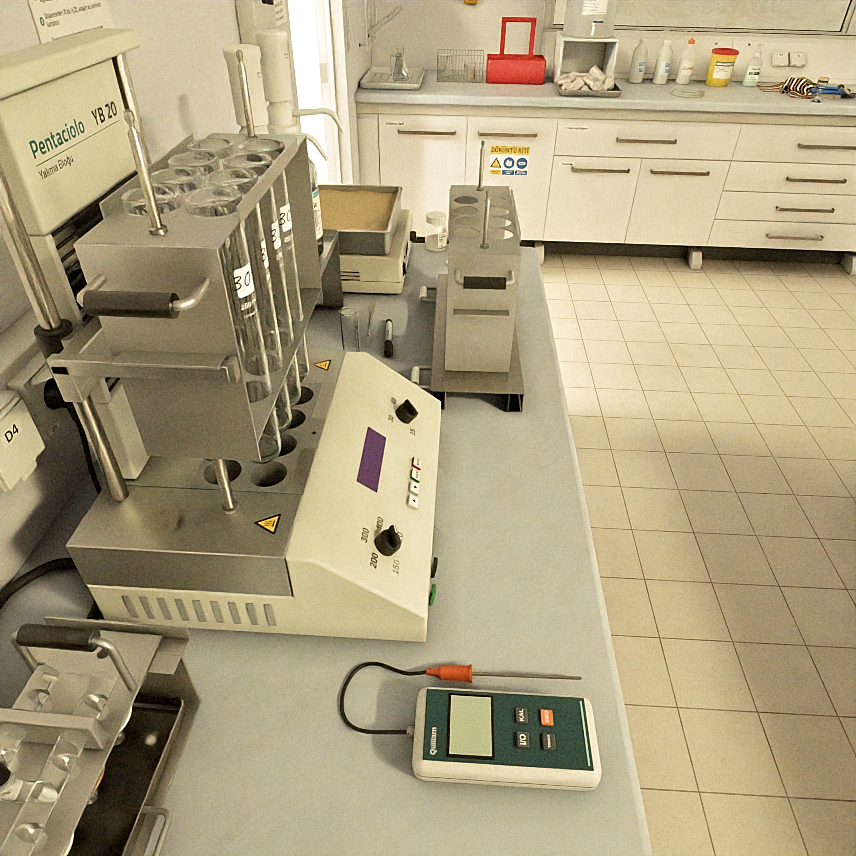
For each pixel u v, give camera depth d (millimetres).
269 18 1584
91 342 566
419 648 728
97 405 660
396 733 634
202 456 610
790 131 3099
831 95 3121
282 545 653
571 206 3394
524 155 3247
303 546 655
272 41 968
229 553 644
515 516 892
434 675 693
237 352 533
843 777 1461
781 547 2006
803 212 3338
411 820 588
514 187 3350
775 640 1743
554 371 1181
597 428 2472
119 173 658
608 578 1906
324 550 657
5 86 474
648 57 3462
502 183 3341
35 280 537
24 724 524
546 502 914
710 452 2365
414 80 3333
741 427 2485
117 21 979
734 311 3232
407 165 3313
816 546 2010
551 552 841
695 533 2049
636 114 3103
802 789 1440
